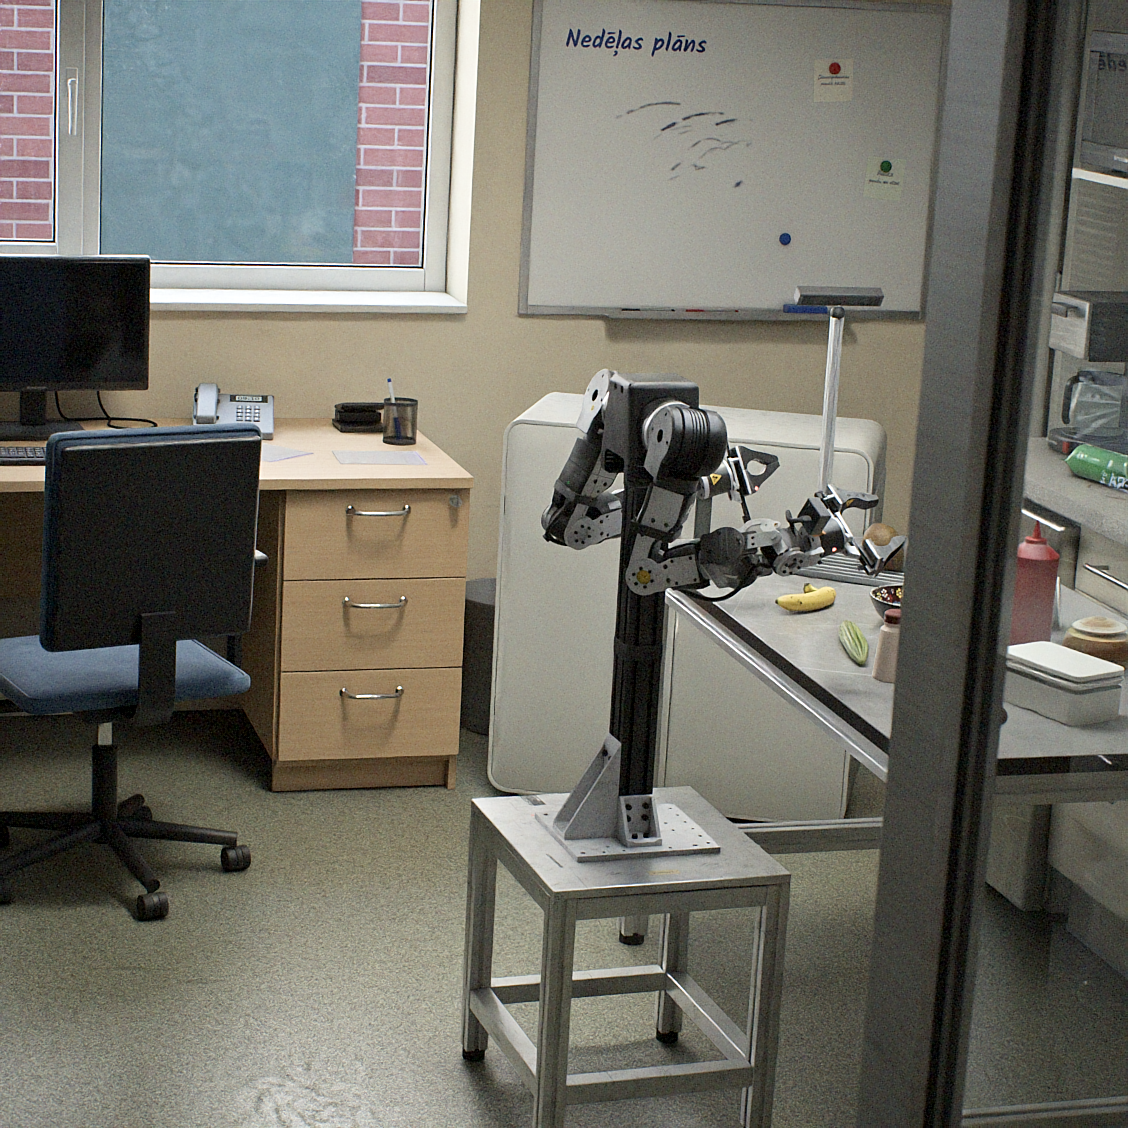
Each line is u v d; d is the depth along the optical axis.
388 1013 4.730
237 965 4.907
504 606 5.843
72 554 4.849
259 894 5.270
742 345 6.643
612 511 4.332
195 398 6.143
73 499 4.815
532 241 6.407
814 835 5.167
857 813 5.969
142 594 4.950
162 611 4.983
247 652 6.130
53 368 5.950
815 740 5.774
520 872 4.223
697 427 3.979
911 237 6.691
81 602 4.890
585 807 4.258
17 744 6.123
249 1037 4.594
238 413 6.107
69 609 4.882
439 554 5.813
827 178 6.586
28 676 5.067
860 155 6.596
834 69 6.511
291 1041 4.588
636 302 6.522
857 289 4.924
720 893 4.160
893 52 6.554
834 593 4.551
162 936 5.025
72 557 4.851
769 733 5.791
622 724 4.244
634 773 4.272
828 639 4.333
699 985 4.936
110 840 5.242
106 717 5.122
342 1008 4.740
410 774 5.975
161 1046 4.537
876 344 6.748
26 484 5.491
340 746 5.857
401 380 6.409
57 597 4.865
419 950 5.029
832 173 6.587
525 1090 4.446
